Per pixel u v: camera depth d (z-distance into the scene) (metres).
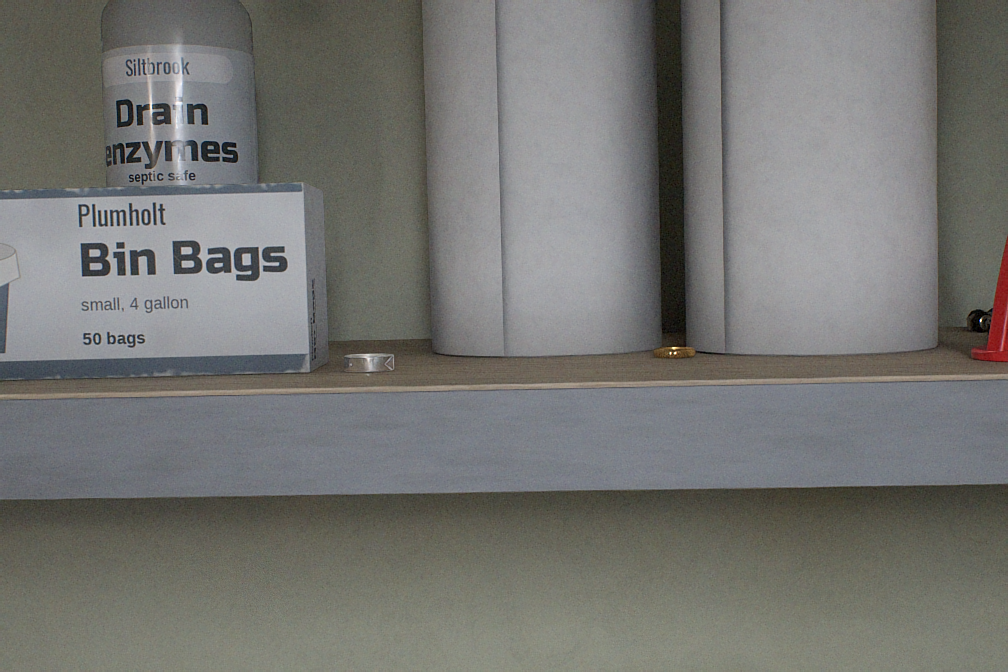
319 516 0.836
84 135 0.828
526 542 0.829
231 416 0.484
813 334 0.575
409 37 0.813
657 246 0.651
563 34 0.603
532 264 0.609
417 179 0.818
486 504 0.829
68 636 0.850
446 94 0.626
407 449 0.481
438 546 0.833
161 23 0.821
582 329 0.613
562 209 0.608
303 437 0.483
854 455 0.472
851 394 0.471
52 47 0.826
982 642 0.818
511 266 0.612
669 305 0.815
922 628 0.819
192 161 0.683
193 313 0.553
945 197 0.801
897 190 0.577
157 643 0.847
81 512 0.844
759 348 0.586
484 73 0.608
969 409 0.469
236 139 0.699
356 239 0.823
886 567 0.818
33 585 0.849
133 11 0.821
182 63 0.679
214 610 0.843
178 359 0.554
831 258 0.572
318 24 0.815
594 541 0.827
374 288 0.824
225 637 0.844
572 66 0.604
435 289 0.649
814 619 0.822
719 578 0.824
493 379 0.500
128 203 0.550
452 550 0.832
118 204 0.550
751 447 0.474
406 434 0.480
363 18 0.814
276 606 0.841
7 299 0.552
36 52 0.826
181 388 0.495
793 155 0.572
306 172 0.822
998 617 0.816
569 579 0.829
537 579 0.830
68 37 0.825
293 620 0.841
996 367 0.496
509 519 0.829
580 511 0.826
